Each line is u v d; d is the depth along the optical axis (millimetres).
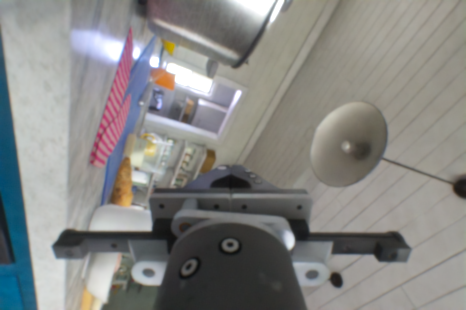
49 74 157
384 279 1582
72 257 112
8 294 391
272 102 3564
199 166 3857
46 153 195
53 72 156
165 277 79
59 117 177
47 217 244
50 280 323
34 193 221
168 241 114
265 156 3590
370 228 1761
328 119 1093
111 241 114
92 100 228
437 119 1526
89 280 480
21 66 152
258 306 59
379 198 1755
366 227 1793
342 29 2646
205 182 155
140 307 6363
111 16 217
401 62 1867
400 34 1939
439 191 1419
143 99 628
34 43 144
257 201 116
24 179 209
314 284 101
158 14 325
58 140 189
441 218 1376
